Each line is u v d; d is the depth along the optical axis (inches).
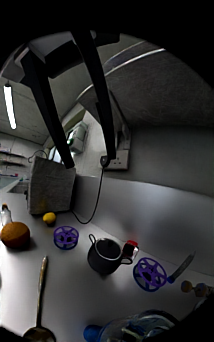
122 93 4.01
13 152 71.16
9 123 38.40
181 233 4.27
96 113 8.10
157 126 6.69
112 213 11.69
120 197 10.97
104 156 11.72
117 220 10.92
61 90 20.16
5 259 2.78
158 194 7.12
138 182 9.13
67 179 15.57
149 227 7.40
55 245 7.03
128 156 10.13
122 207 10.58
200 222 2.77
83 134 17.89
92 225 13.77
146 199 8.21
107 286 3.18
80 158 19.94
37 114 37.37
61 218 13.91
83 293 2.55
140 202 8.76
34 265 3.76
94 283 3.46
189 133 3.44
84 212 16.47
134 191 9.48
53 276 3.45
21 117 36.08
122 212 10.50
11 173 76.33
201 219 2.74
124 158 10.07
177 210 5.19
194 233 3.04
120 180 11.14
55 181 13.55
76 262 5.46
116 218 11.08
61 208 15.87
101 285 3.29
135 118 7.01
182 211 4.71
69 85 17.43
